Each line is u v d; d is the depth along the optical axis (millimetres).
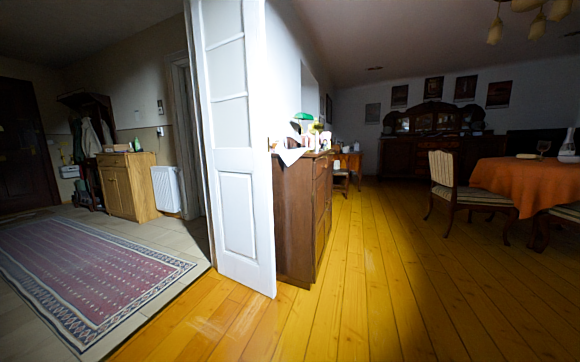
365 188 3612
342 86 4537
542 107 3337
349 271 1342
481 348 830
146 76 2221
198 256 1575
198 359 820
